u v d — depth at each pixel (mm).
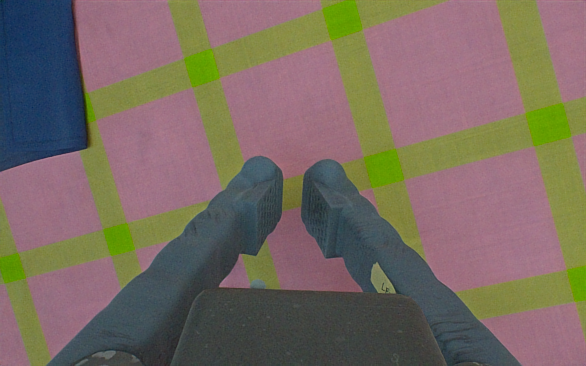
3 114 300
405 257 118
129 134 286
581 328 244
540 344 249
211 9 267
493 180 246
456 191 250
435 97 247
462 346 85
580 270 241
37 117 295
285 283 275
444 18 243
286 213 271
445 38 243
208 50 270
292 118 264
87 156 293
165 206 286
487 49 240
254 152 271
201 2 268
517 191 244
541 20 233
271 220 173
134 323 86
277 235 273
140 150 286
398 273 111
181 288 100
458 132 247
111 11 280
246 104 269
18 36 292
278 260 275
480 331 90
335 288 269
